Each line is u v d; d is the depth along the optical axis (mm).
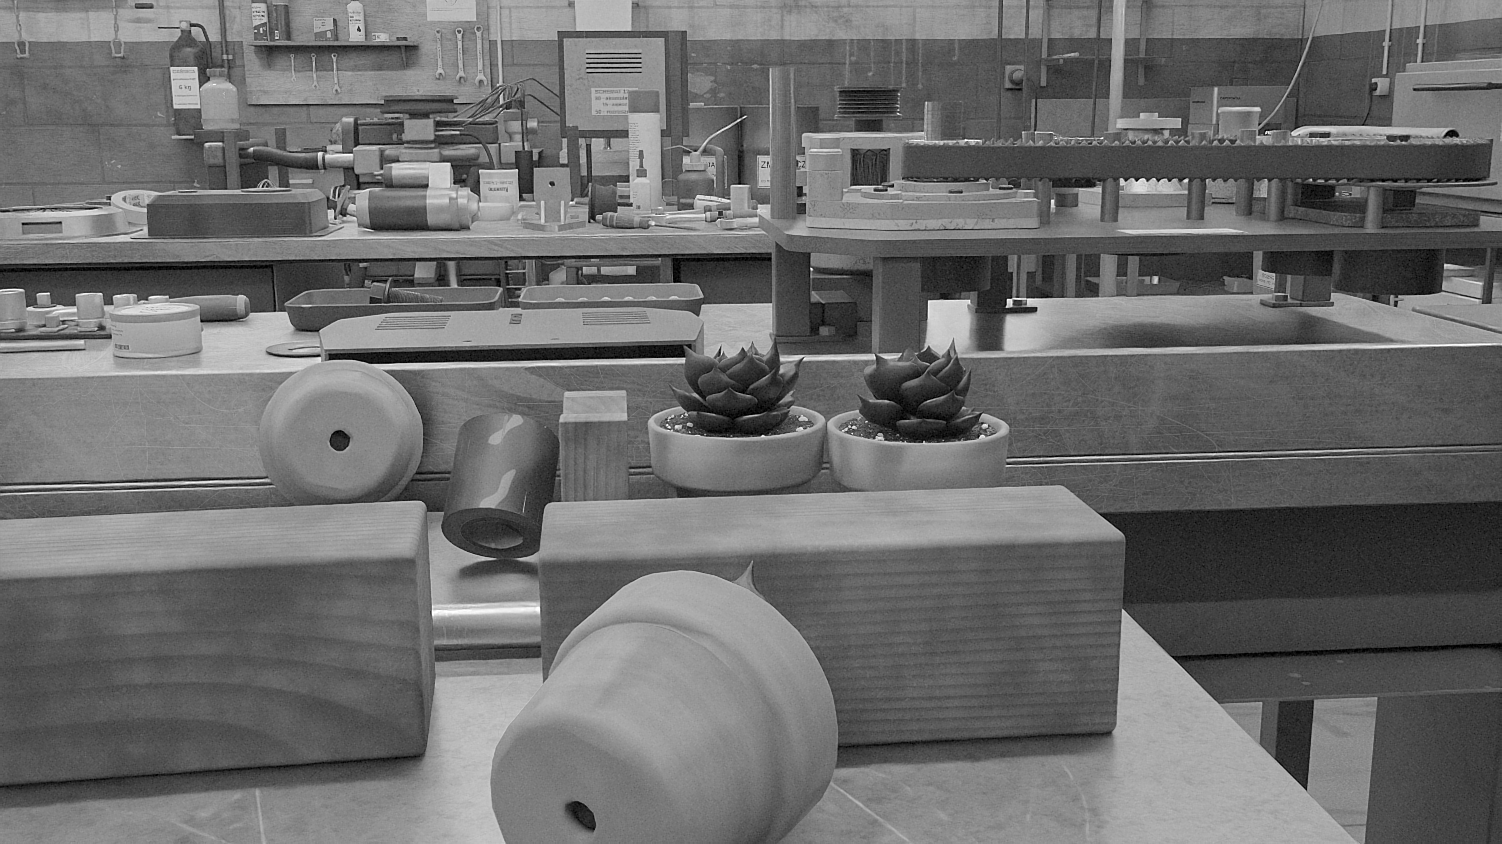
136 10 6244
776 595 464
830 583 465
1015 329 1300
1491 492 857
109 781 458
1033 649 477
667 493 663
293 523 490
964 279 1136
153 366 1141
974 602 471
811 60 6533
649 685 358
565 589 456
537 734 354
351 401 690
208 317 1371
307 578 454
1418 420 843
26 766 452
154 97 6322
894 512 498
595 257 2453
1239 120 1356
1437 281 1109
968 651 475
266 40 6215
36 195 6362
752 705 369
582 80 4730
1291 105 6739
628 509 504
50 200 6372
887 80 6581
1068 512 497
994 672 477
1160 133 1338
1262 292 6139
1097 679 481
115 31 6174
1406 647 1010
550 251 2415
